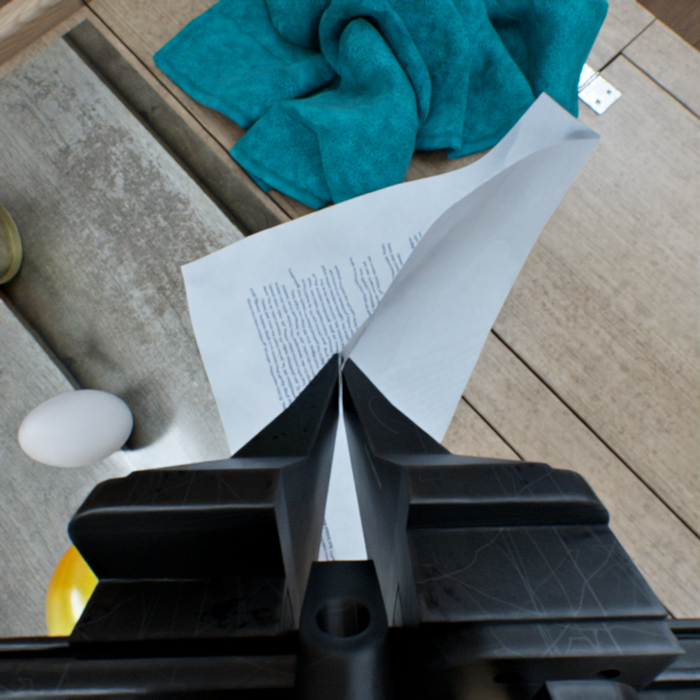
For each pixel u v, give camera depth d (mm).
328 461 100
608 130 289
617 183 282
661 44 303
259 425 248
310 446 75
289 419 84
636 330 263
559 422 252
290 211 276
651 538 240
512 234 159
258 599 52
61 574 183
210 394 253
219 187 278
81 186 278
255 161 265
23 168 280
